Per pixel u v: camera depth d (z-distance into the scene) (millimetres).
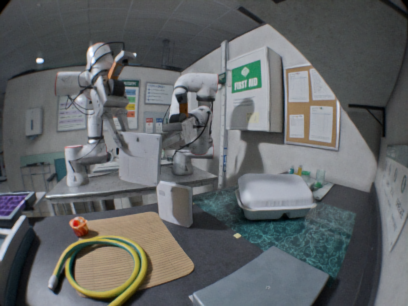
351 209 392
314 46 182
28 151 1127
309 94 768
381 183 299
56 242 214
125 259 238
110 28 1556
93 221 339
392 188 170
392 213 131
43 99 1158
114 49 2275
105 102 283
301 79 790
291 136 922
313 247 265
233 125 1139
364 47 109
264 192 404
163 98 2162
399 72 89
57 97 1292
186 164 988
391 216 132
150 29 1860
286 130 946
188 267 242
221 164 1556
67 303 92
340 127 645
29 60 1163
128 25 1617
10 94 718
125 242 280
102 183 734
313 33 147
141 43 2274
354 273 146
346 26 92
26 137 1079
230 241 326
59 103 1325
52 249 187
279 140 1019
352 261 179
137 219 390
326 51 181
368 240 212
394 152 189
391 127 229
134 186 736
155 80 2044
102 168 1482
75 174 643
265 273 176
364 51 119
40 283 90
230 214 449
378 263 96
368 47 102
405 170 107
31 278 82
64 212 1538
